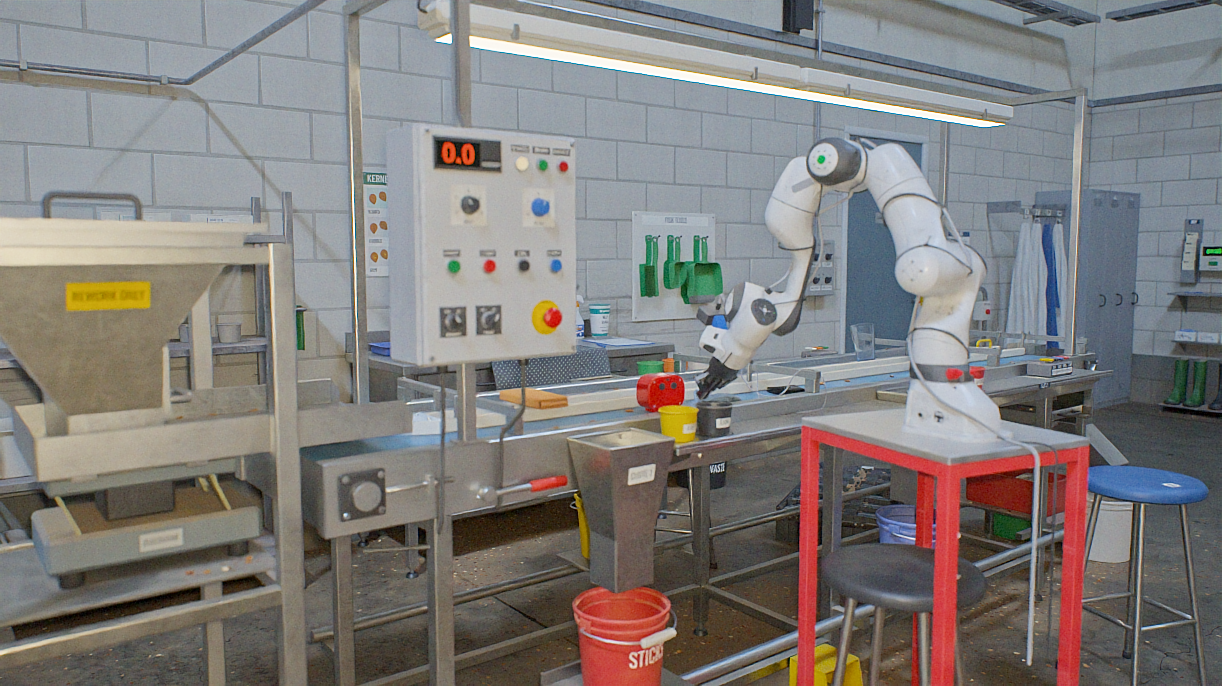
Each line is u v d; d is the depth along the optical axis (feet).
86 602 4.962
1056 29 24.629
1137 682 8.327
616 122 15.706
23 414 5.809
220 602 5.050
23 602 4.963
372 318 13.236
